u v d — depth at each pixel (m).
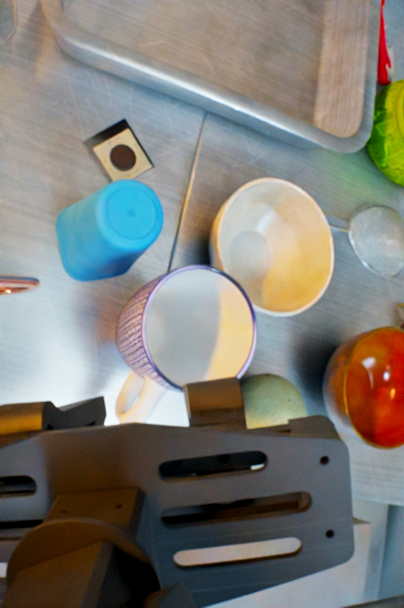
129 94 0.504
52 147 0.472
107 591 0.117
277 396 0.475
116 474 0.167
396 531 1.705
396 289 0.614
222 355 0.432
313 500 0.167
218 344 0.443
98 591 0.114
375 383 0.574
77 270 0.452
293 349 0.552
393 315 0.609
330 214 0.580
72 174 0.477
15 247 0.453
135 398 0.483
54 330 0.460
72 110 0.481
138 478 0.167
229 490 0.167
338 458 0.165
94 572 0.119
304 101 0.584
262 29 0.571
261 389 0.479
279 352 0.545
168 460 0.166
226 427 0.187
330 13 0.610
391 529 1.697
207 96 0.463
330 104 0.578
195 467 0.182
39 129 0.468
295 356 0.552
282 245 0.538
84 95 0.487
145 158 0.503
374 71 0.545
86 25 0.492
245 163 0.548
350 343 0.514
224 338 0.437
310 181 0.578
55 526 0.133
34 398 0.449
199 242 0.520
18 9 0.468
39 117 0.469
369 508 1.482
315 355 0.562
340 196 0.592
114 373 0.478
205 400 0.205
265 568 0.171
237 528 0.169
